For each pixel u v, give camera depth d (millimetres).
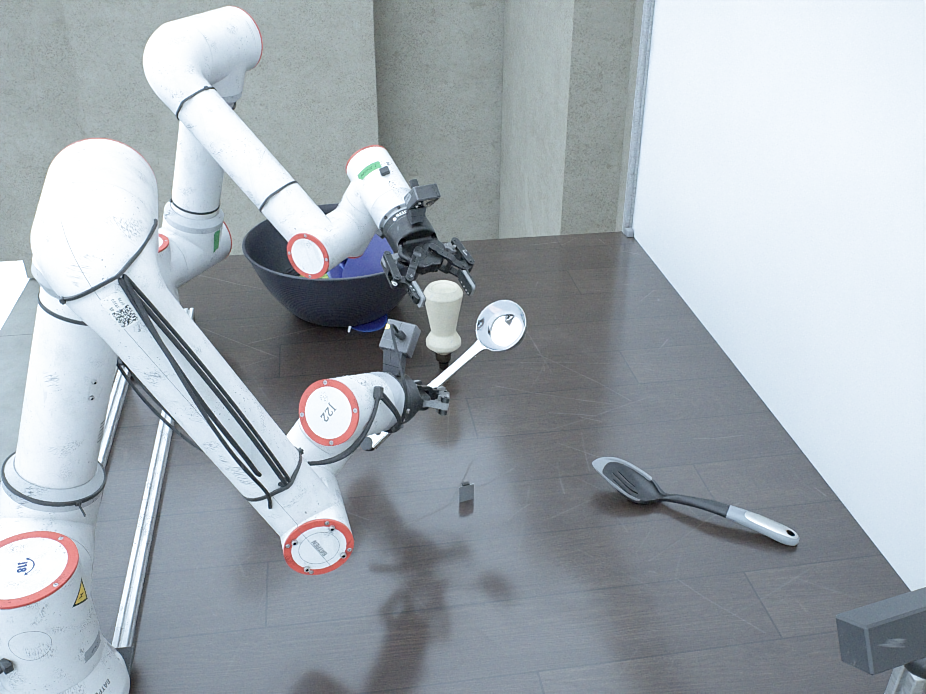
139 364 868
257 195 1481
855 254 1355
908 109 1204
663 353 1840
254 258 1925
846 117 1349
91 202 837
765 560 1332
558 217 3086
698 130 1887
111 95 3520
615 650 1188
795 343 1555
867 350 1343
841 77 1354
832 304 1429
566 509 1429
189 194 1727
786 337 1585
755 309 1694
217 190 1750
